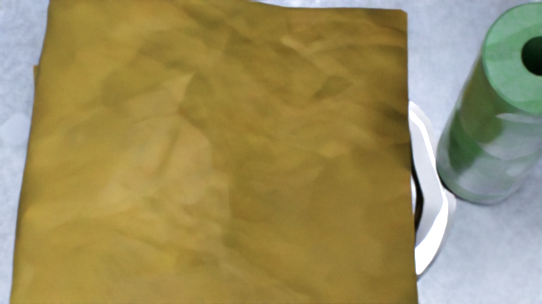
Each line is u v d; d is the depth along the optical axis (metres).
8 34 0.603
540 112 0.456
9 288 0.567
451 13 0.609
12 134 0.588
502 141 0.493
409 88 0.599
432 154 0.591
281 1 0.610
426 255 0.577
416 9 0.609
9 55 0.600
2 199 0.579
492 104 0.470
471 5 0.610
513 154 0.505
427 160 0.590
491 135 0.494
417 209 0.591
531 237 0.575
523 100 0.457
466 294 0.570
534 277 0.570
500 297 0.569
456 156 0.543
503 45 0.463
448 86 0.599
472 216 0.580
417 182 0.588
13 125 0.589
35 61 0.599
